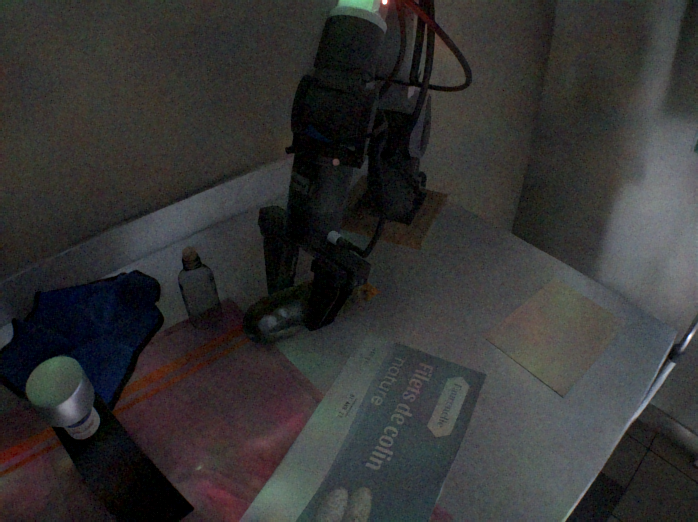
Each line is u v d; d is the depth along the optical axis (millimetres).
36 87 430
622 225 1219
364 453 357
